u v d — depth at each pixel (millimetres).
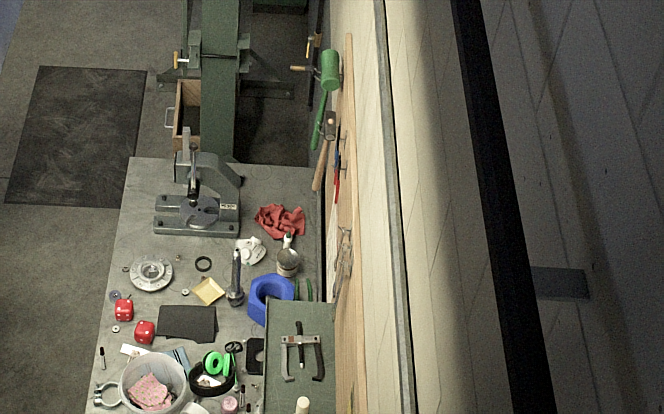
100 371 3360
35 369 4316
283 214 3808
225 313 3542
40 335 4436
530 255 1072
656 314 739
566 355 935
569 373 924
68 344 4410
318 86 4735
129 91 5545
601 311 852
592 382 863
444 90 1611
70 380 4286
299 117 5464
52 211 4932
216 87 4496
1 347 4385
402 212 1966
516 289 845
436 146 1650
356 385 2378
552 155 1016
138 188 3932
